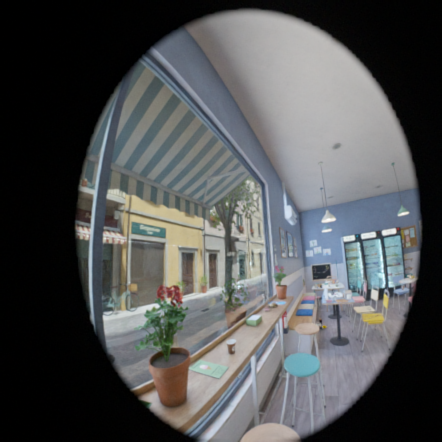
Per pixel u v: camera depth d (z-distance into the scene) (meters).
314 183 4.495
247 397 1.437
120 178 1.895
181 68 1.097
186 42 1.159
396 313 3.411
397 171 3.873
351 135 2.662
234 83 1.762
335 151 3.117
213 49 1.389
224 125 1.653
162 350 0.599
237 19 1.147
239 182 3.283
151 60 0.882
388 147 2.914
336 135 2.674
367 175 4.135
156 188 2.421
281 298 2.264
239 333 1.255
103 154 0.627
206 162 2.454
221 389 0.664
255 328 1.330
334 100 2.006
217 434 0.975
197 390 0.640
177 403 0.537
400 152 3.016
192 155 2.234
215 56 1.457
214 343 1.064
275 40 1.348
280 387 2.004
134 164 1.945
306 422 1.376
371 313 2.778
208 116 1.477
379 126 2.389
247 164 2.263
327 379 1.988
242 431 1.265
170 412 0.494
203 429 0.935
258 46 1.401
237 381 1.454
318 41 1.319
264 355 1.984
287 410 1.602
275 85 1.818
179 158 2.178
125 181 1.957
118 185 1.861
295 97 1.981
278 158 3.269
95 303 0.540
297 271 4.983
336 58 1.464
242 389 1.407
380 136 2.628
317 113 2.230
